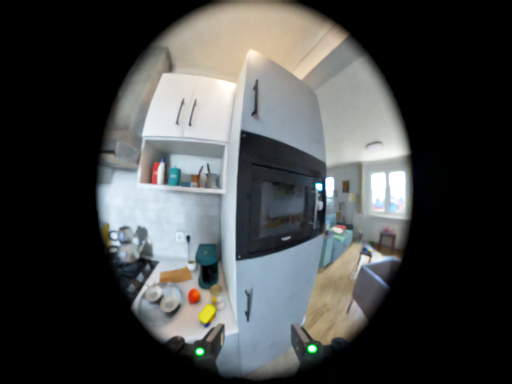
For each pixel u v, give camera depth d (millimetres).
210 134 545
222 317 343
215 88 544
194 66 678
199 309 351
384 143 1236
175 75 416
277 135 409
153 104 373
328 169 4216
